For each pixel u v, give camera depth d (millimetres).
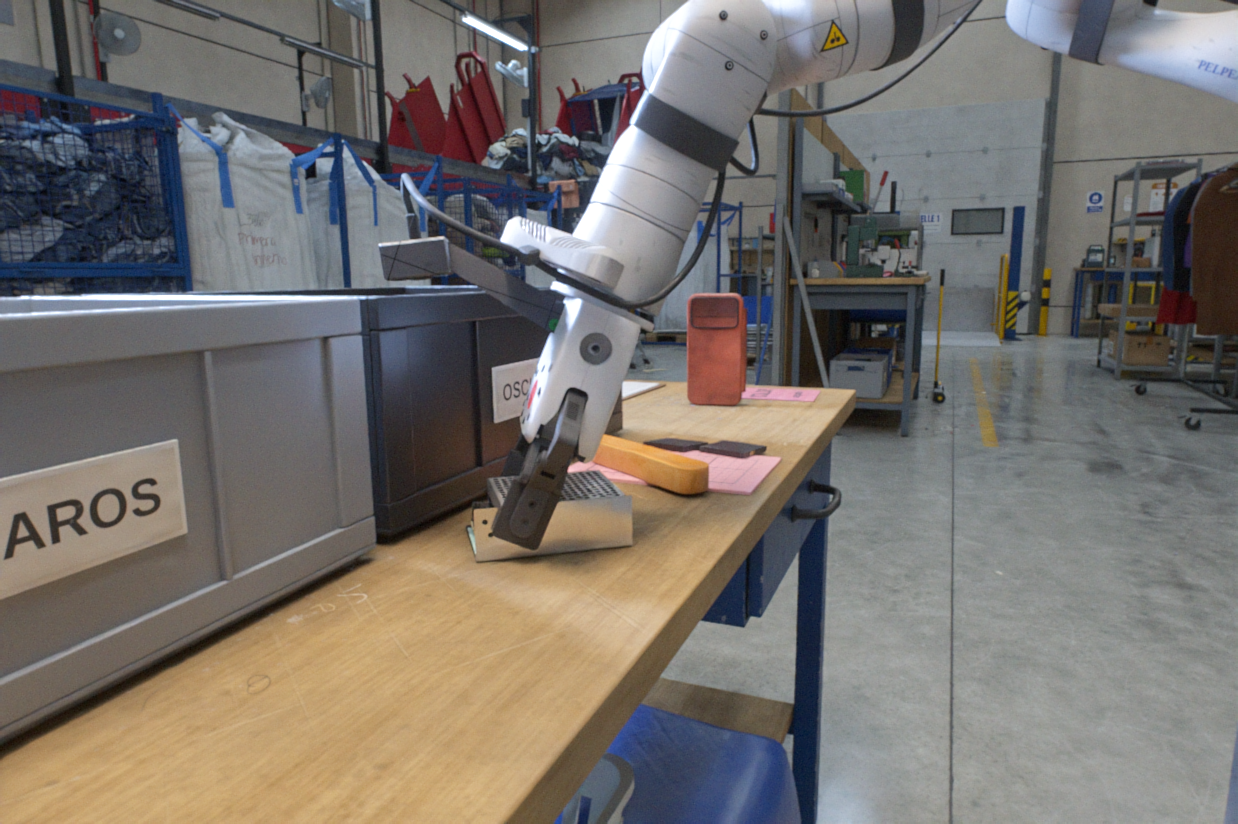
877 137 11805
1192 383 5587
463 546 541
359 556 524
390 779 292
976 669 1892
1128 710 1710
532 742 314
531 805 288
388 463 533
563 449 467
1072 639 2040
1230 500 3241
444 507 594
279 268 5060
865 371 4626
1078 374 7144
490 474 650
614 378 499
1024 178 11159
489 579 482
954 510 3144
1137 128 10644
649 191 499
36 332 310
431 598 455
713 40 475
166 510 369
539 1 19155
